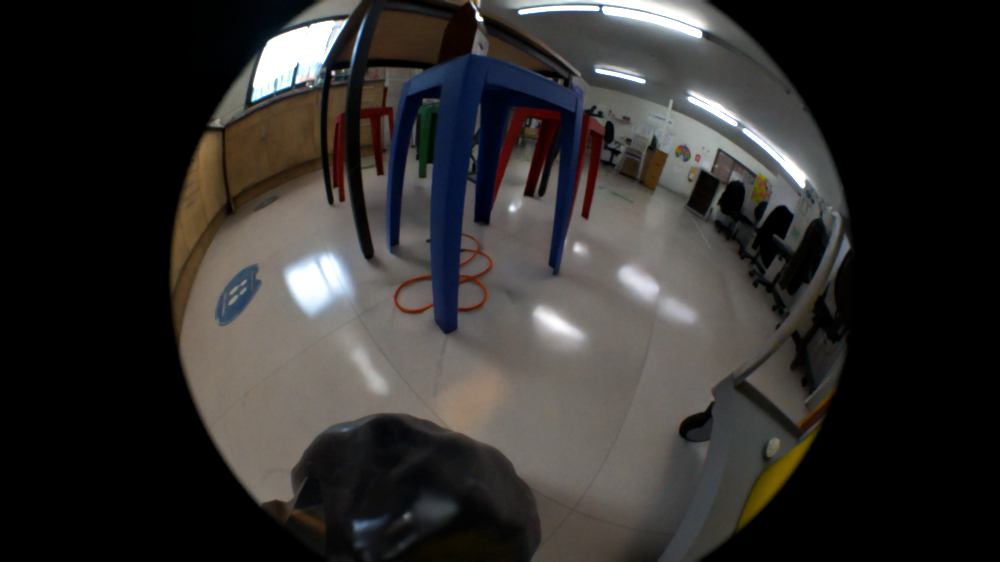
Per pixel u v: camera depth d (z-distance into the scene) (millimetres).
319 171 1286
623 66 2371
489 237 677
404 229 640
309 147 1037
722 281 837
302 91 583
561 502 177
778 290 1038
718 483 62
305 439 148
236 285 267
